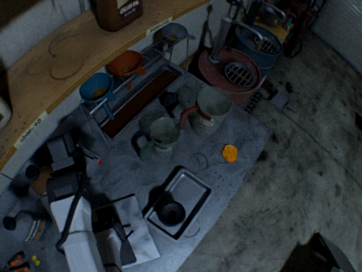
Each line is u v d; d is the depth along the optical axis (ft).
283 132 6.301
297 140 6.246
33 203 2.013
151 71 2.956
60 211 0.959
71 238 0.872
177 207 1.934
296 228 5.049
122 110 2.630
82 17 1.341
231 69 3.538
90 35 1.243
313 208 5.332
